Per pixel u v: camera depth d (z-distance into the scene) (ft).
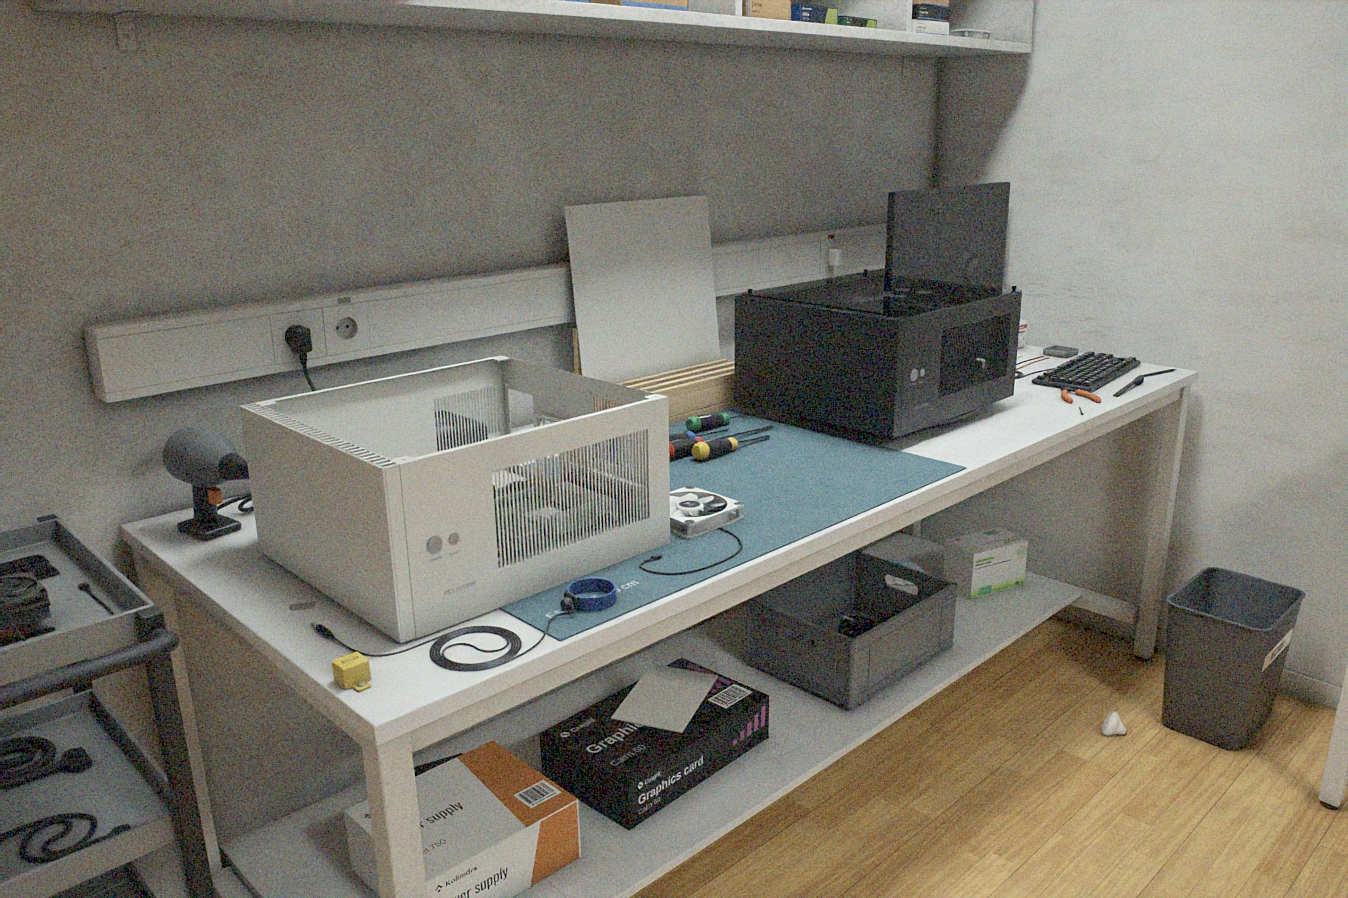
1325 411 7.834
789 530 5.124
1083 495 9.415
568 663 4.171
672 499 5.386
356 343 5.846
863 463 6.109
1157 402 7.977
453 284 6.205
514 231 6.672
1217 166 8.015
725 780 6.591
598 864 5.847
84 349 5.054
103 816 4.389
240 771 6.095
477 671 3.854
